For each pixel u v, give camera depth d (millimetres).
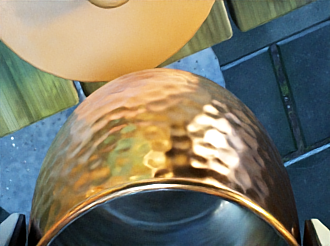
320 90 1459
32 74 455
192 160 237
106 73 374
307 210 1572
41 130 928
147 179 226
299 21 1391
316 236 255
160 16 365
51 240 233
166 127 248
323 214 1584
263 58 1408
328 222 1595
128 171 234
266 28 1385
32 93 460
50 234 232
